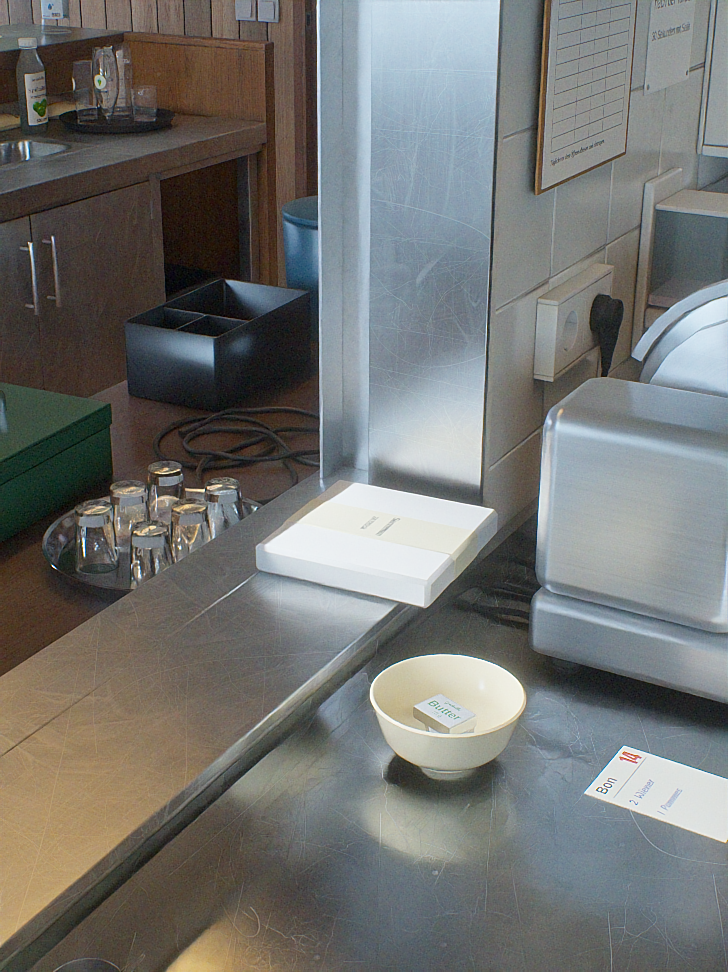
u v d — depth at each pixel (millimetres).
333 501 1345
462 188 1261
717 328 1194
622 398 1189
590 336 1479
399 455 1390
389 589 1215
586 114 1348
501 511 1418
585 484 1174
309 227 2037
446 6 1210
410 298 1324
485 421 1337
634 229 1604
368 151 1352
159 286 3622
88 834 929
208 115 3920
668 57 1576
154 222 3552
